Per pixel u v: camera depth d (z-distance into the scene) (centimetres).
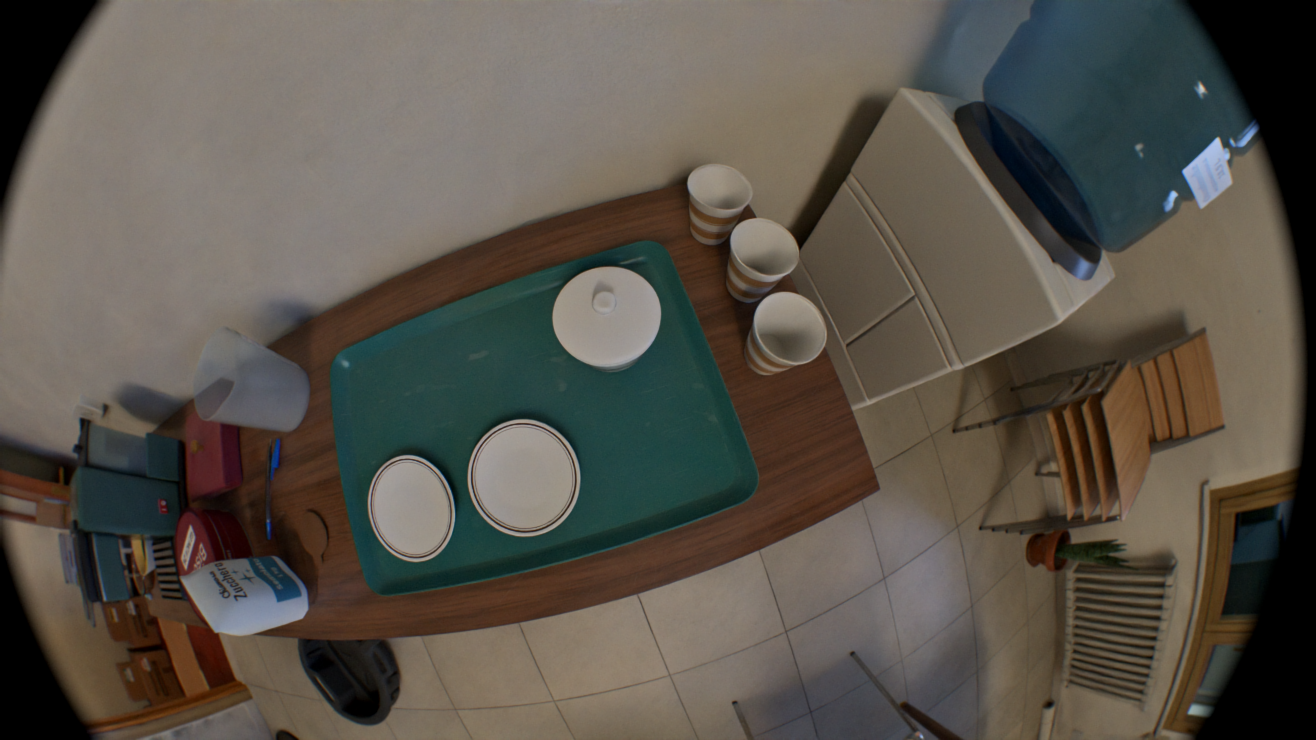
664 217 44.2
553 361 38.7
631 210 44.4
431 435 36.4
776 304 34.0
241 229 23.8
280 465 35.0
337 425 35.0
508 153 34.6
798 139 44.8
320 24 12.4
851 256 51.5
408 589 30.4
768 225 35.2
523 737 85.9
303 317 42.2
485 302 39.8
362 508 33.7
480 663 94.3
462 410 37.2
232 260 26.0
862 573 103.0
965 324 34.0
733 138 42.4
